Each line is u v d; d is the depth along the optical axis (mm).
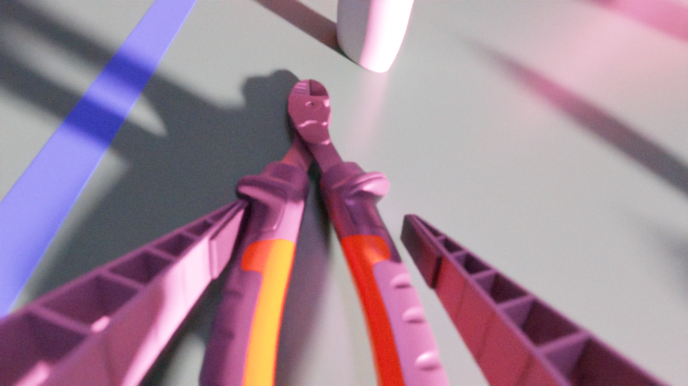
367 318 75
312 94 142
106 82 137
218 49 161
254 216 88
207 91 142
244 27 176
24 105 124
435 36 197
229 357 63
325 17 194
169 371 79
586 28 231
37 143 115
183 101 136
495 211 122
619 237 122
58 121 122
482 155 139
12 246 92
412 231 90
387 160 131
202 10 182
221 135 128
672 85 197
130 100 133
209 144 124
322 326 90
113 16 167
